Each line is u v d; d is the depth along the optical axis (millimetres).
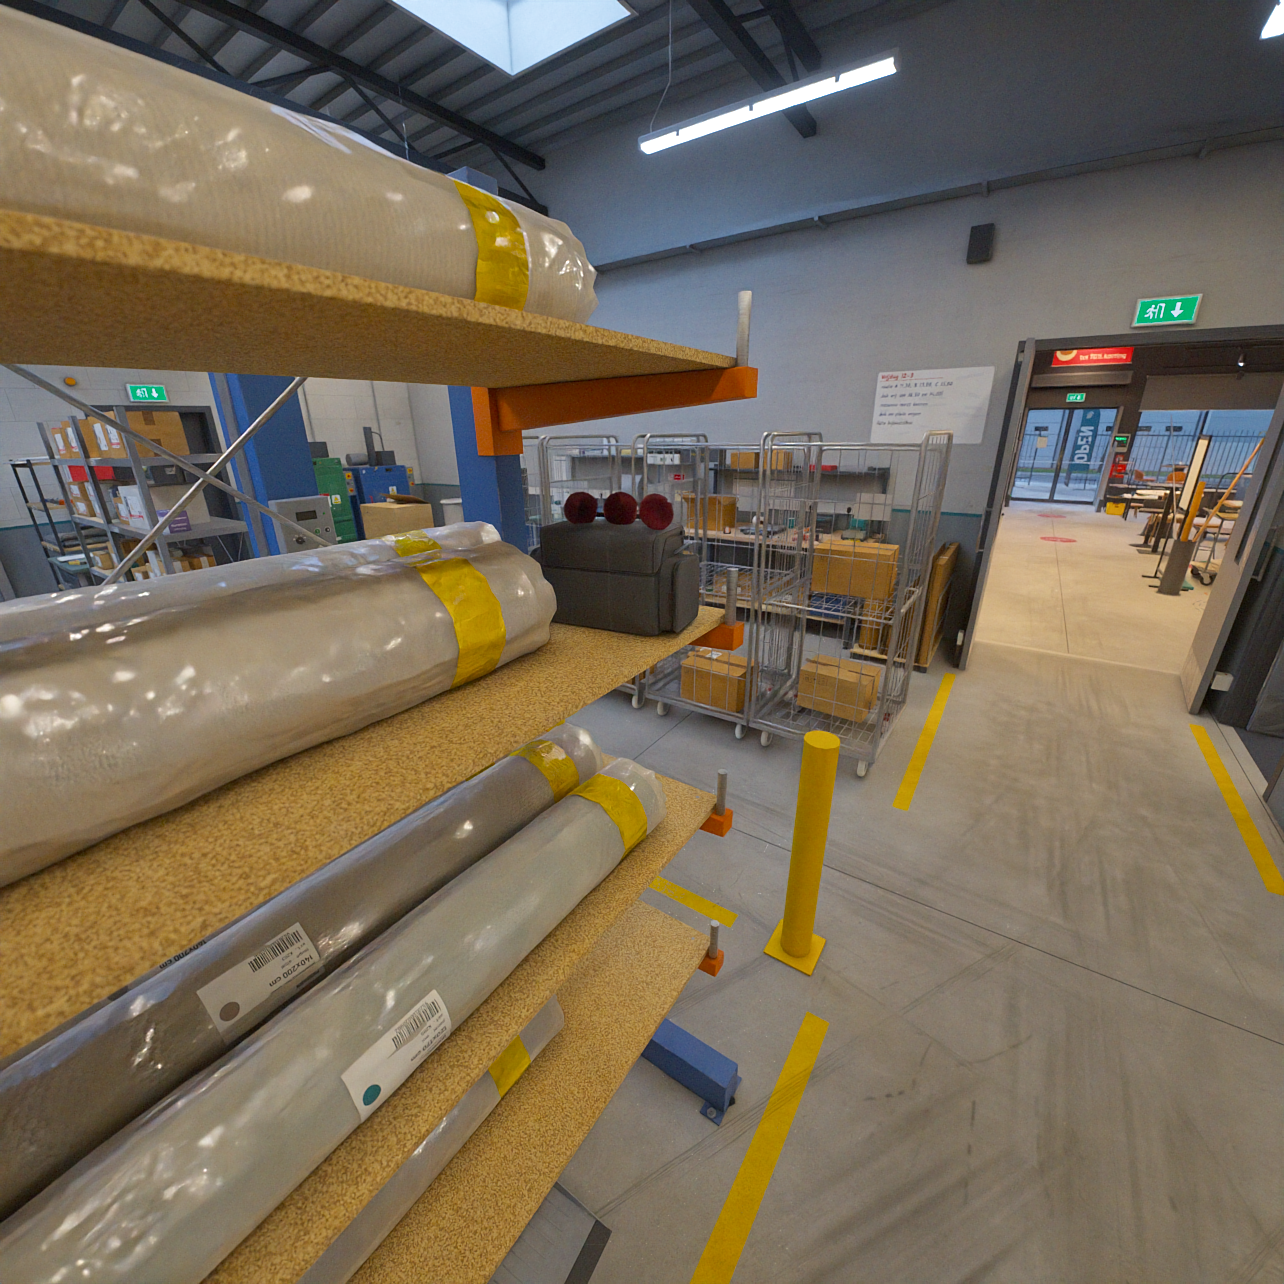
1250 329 3388
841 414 4955
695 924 2145
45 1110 556
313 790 555
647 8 3794
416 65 4335
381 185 514
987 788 2913
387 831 969
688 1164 1422
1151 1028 1708
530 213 708
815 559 3091
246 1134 541
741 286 5095
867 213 4323
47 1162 542
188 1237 489
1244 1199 1296
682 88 4658
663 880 2362
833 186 4437
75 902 419
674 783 1312
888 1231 1283
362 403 7712
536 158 5718
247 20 3578
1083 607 5810
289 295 385
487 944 774
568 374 956
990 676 4230
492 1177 959
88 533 4769
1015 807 2760
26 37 324
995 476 4435
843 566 3019
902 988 1872
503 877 849
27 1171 530
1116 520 11281
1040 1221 1286
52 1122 551
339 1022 636
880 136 4158
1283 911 2103
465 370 861
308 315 449
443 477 8388
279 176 444
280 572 750
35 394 5111
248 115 425
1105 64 3376
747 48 3360
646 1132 1493
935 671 4337
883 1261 1233
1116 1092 1542
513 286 661
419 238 551
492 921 796
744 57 3437
